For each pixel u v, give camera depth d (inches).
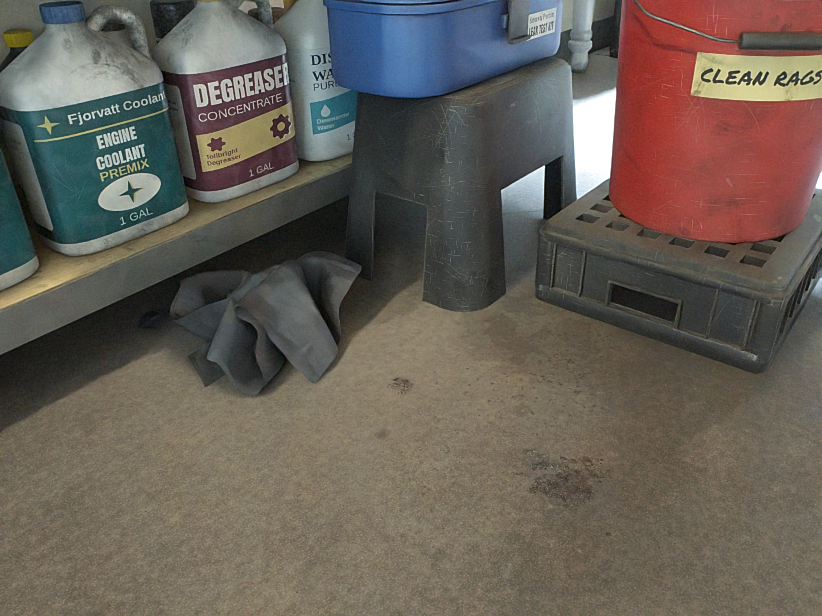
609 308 36.78
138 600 23.29
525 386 32.79
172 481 27.94
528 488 27.22
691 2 29.78
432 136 35.50
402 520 26.02
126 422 31.08
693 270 33.27
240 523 26.03
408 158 36.92
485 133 35.14
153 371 34.33
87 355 35.62
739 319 32.88
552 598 23.07
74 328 37.84
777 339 33.95
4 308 29.14
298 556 24.70
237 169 38.03
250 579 23.92
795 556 24.33
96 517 26.40
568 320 37.65
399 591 23.41
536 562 24.30
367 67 34.15
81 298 31.55
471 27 34.26
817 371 33.38
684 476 27.68
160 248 34.07
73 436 30.35
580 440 29.56
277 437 30.06
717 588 23.29
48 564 24.60
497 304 39.21
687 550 24.63
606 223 36.98
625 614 22.52
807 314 37.74
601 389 32.50
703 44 30.25
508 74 38.35
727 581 23.51
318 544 25.14
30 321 29.99
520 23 36.77
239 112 36.93
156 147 33.73
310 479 27.90
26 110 29.15
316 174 41.81
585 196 40.19
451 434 30.03
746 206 33.45
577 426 30.32
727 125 31.49
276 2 52.32
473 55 35.12
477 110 34.46
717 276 32.65
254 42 36.48
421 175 36.76
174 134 34.84
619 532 25.36
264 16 38.44
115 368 34.61
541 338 36.21
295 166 41.56
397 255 44.60
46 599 23.38
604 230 36.25
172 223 36.05
